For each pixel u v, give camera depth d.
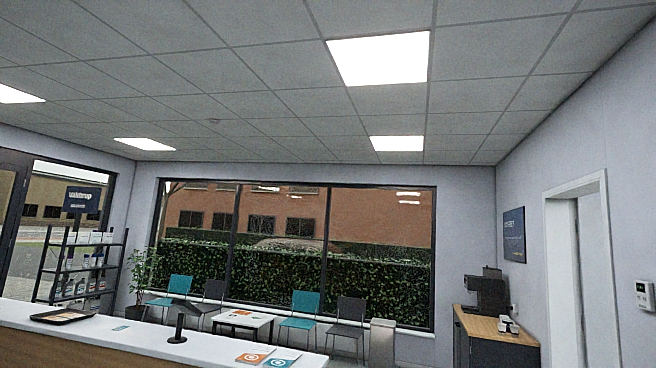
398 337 4.372
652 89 1.491
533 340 2.791
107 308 5.666
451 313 4.254
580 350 2.438
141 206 5.926
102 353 1.516
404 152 4.116
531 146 3.044
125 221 5.952
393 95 2.500
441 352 4.204
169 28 1.863
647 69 1.528
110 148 5.252
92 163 5.331
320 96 2.621
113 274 5.753
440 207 4.528
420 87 2.337
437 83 2.260
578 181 2.112
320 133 3.596
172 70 2.375
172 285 5.236
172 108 3.170
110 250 5.683
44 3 1.739
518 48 1.800
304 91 2.551
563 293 2.517
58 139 4.831
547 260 2.583
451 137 3.392
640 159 1.554
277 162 5.331
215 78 2.447
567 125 2.319
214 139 4.198
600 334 2.385
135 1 1.659
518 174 3.413
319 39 1.852
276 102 2.815
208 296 5.003
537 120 2.779
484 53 1.869
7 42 2.177
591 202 2.546
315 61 2.092
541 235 2.742
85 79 2.659
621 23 1.557
